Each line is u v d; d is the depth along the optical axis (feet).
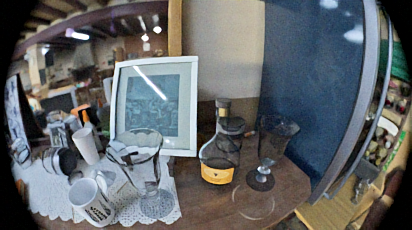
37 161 0.868
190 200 0.963
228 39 1.873
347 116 0.822
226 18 1.731
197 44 1.776
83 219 0.578
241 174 1.231
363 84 0.632
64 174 0.800
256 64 2.176
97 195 0.599
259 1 1.733
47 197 0.557
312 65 1.166
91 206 0.527
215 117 2.319
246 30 1.890
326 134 1.066
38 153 0.959
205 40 1.785
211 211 0.873
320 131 1.145
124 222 0.689
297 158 1.480
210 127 2.105
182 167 1.316
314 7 0.900
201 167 1.057
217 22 1.723
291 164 1.297
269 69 1.944
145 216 0.775
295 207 0.817
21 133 0.822
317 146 1.179
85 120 1.221
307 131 1.330
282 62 1.636
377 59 0.465
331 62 0.923
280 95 1.774
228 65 2.037
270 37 1.771
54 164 0.739
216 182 1.019
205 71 1.966
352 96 0.757
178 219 0.796
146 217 0.769
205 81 2.025
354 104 0.755
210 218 0.817
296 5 1.122
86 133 1.199
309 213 1.204
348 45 0.692
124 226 0.659
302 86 1.360
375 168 1.131
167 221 0.770
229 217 0.820
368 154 1.354
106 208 0.647
